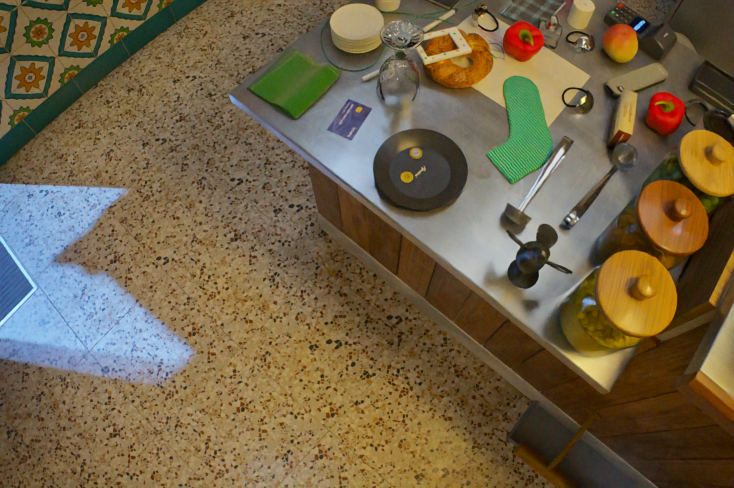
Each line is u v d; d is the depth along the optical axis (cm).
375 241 149.1
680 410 91.6
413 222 86.6
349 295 170.9
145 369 159.7
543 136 93.2
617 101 94.7
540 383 140.4
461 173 88.7
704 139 74.0
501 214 87.4
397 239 134.8
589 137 94.2
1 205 183.1
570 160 92.0
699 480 109.2
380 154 89.8
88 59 194.7
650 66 99.7
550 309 80.9
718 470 97.8
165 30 219.0
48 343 161.9
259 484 146.7
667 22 199.6
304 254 176.4
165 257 175.3
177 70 209.2
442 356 163.2
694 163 72.1
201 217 181.5
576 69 101.0
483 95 97.5
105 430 151.2
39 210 182.3
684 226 67.6
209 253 176.1
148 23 208.2
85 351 161.3
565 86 99.0
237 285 171.7
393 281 165.8
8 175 188.7
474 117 95.3
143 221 180.7
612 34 97.3
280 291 171.1
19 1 153.9
